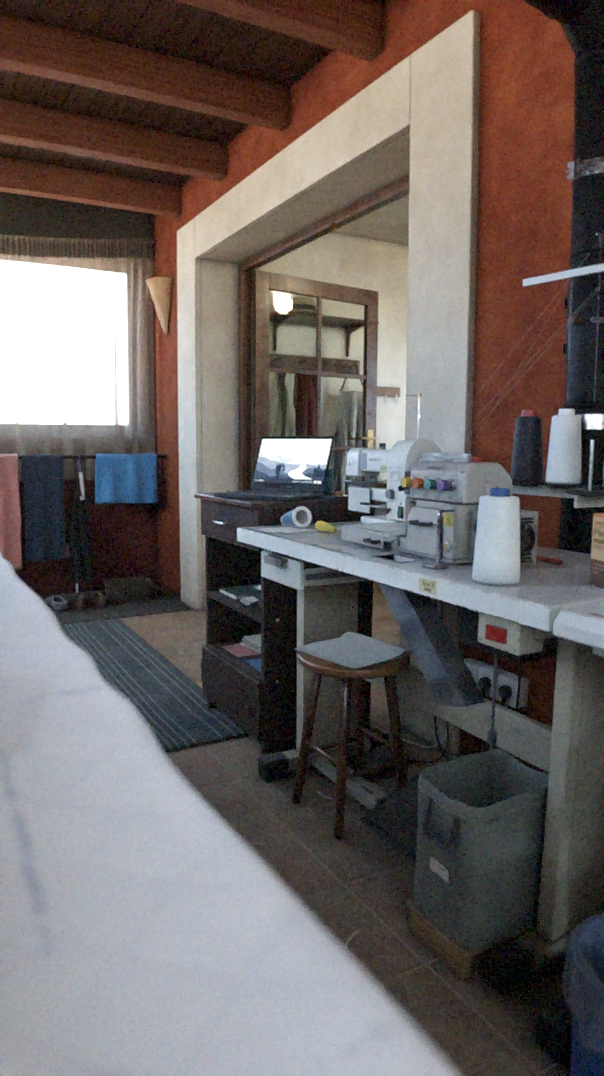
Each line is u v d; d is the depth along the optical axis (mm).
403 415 5511
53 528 4467
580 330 1640
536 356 1969
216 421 4288
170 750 2347
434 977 1330
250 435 4367
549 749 1544
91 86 2728
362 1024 149
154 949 174
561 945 1342
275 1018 151
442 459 1566
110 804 245
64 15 2503
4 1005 152
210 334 4204
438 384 2296
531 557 1463
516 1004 1257
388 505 2082
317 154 2855
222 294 4210
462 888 1309
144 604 4505
